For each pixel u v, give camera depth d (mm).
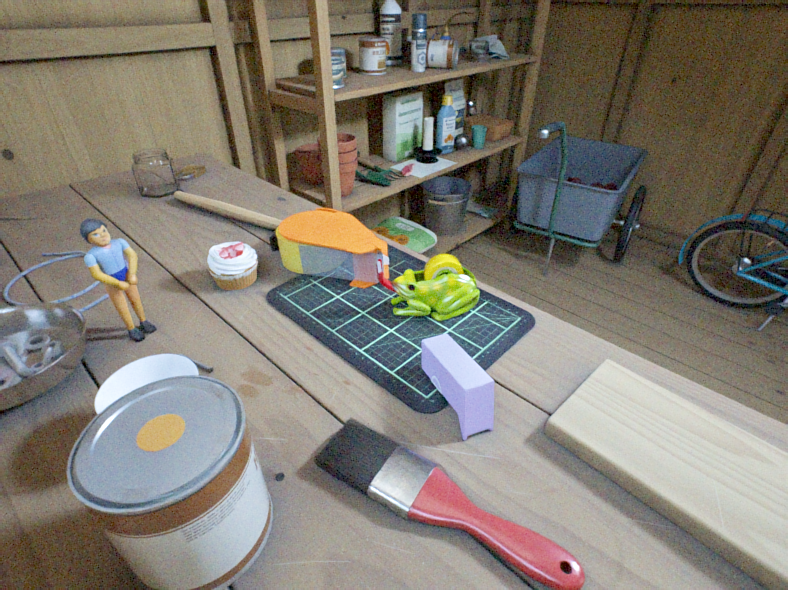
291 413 440
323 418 435
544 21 2032
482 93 2574
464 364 424
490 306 580
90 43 1176
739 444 386
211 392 306
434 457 400
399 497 352
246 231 756
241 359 502
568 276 2261
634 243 2548
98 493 246
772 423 432
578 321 1963
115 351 511
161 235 743
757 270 1944
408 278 551
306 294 600
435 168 1929
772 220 1788
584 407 419
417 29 1638
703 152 2249
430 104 2289
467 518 340
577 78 2516
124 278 497
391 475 367
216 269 594
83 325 487
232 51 1439
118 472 257
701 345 1836
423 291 542
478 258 2401
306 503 364
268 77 1518
